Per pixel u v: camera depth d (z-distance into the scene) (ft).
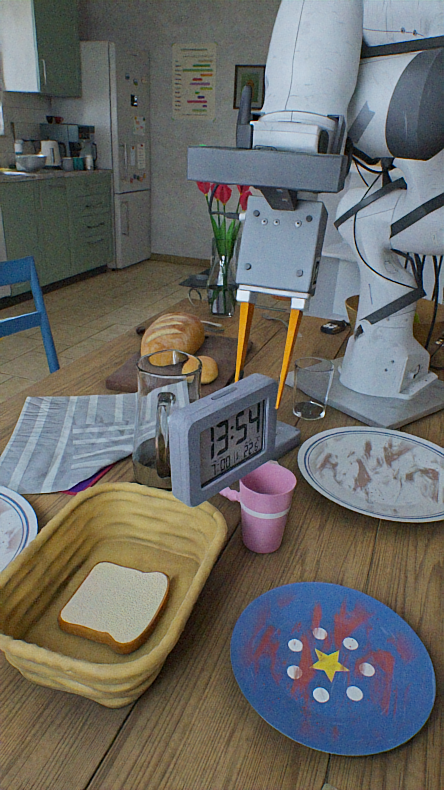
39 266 13.979
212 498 2.700
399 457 3.070
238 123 1.498
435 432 3.411
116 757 1.572
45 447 3.035
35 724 1.648
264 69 15.561
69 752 1.579
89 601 1.997
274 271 1.790
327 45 1.640
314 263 1.779
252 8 15.158
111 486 2.321
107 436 3.165
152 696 1.746
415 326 4.167
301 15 1.648
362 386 3.740
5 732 1.623
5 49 13.866
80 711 1.691
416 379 3.895
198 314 5.391
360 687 1.778
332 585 2.121
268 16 15.092
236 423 1.833
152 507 2.313
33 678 1.739
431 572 2.301
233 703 1.736
